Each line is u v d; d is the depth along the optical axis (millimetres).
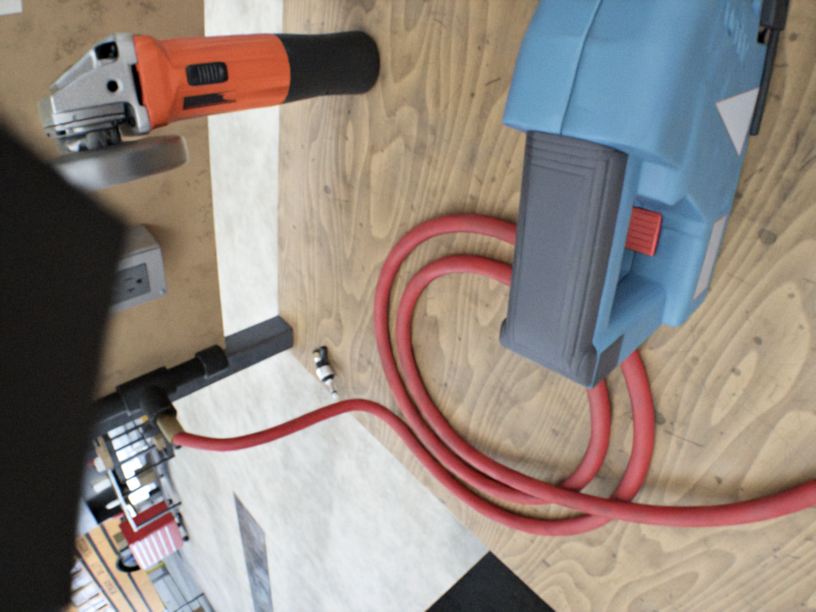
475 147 401
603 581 469
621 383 382
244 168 2509
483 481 531
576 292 202
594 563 470
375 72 439
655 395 364
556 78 179
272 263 2643
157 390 565
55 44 359
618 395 387
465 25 365
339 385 708
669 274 267
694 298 274
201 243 574
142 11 393
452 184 433
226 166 2647
